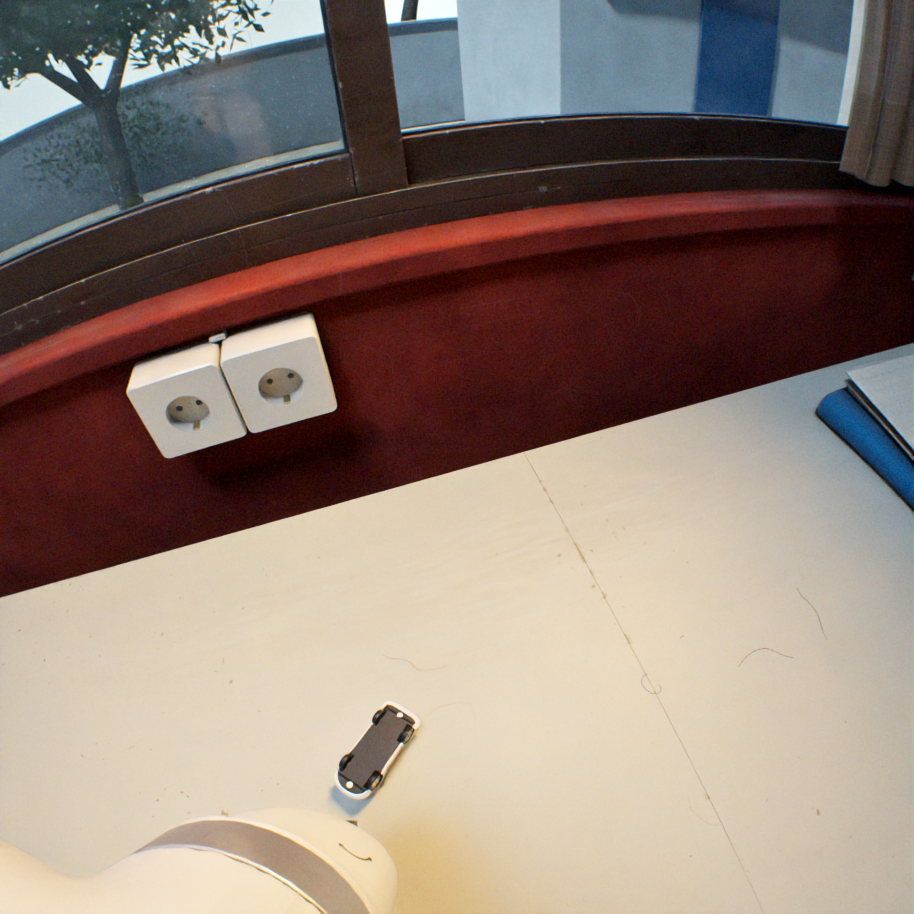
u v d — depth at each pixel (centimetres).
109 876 7.7
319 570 44.8
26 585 54.7
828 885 23.2
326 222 42.2
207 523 57.4
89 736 34.6
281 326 42.4
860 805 26.4
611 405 63.8
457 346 51.1
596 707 34.8
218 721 35.7
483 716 35.2
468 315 49.0
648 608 39.7
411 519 47.9
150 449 48.1
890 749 28.5
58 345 38.2
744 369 66.8
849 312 65.1
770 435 51.4
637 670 36.3
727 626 37.8
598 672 36.6
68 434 43.6
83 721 35.4
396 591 42.9
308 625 41.2
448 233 43.6
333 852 13.3
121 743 34.3
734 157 52.5
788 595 38.8
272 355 41.1
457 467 63.3
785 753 30.3
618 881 26.5
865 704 31.3
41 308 38.0
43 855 27.2
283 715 36.0
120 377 41.8
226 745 34.4
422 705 36.1
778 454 49.5
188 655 39.7
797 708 32.3
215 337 41.5
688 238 49.2
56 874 7.0
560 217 44.8
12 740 33.7
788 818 27.2
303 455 54.9
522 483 49.8
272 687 37.6
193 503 54.7
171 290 41.7
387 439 56.9
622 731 33.4
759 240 51.7
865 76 34.9
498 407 58.5
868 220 51.8
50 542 51.5
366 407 53.1
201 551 47.1
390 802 31.4
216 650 39.9
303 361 42.4
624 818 29.3
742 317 59.6
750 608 38.5
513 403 58.7
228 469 53.0
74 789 31.4
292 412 45.6
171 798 31.5
